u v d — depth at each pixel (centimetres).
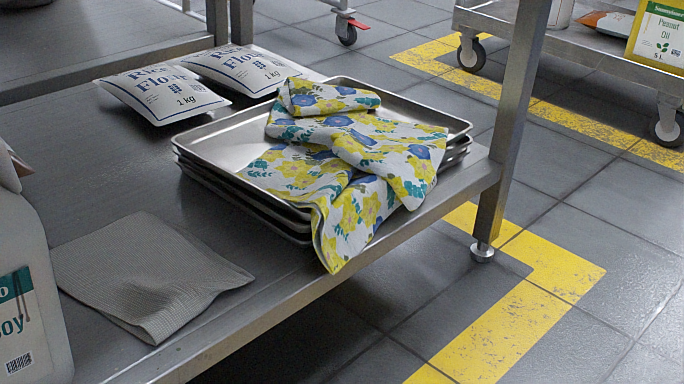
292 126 109.2
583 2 218.2
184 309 79.1
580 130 180.5
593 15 196.5
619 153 170.9
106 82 126.9
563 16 194.5
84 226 95.0
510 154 116.9
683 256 135.5
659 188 157.5
